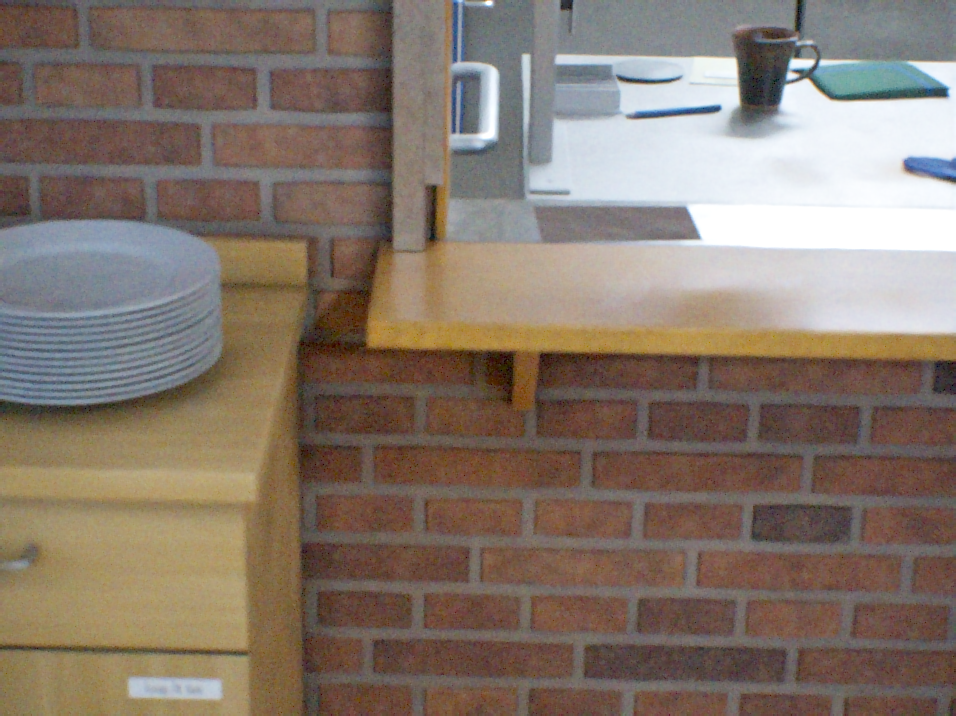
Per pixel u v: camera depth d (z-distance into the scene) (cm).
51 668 193.6
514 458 237.8
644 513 240.5
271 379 203.7
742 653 246.8
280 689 221.1
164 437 190.6
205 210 227.3
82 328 189.4
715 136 267.9
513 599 244.6
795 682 248.6
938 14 517.8
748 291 214.6
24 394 194.5
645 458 237.5
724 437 236.4
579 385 234.3
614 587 244.2
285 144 224.3
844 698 249.3
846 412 235.0
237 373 204.9
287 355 209.9
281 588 219.9
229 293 225.7
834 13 518.0
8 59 221.7
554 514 240.4
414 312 207.3
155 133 224.2
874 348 205.2
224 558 189.1
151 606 191.0
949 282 218.1
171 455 187.0
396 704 250.1
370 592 244.7
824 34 520.1
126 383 195.6
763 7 517.0
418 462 238.1
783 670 247.6
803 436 236.2
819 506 239.7
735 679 248.1
